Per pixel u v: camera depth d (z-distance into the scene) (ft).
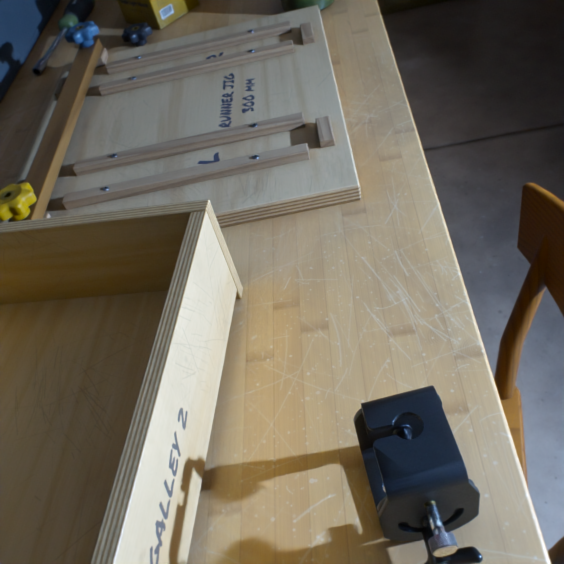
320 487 1.215
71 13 3.167
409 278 1.544
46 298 1.676
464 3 9.342
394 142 1.953
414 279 1.538
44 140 2.140
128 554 0.913
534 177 6.348
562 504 4.092
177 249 1.496
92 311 1.614
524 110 7.173
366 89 2.208
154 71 2.458
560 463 4.281
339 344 1.447
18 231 1.493
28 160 2.239
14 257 1.563
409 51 8.681
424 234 1.641
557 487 4.174
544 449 4.372
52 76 2.861
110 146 2.186
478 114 7.306
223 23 2.874
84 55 2.584
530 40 8.213
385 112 2.081
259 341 1.504
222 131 2.036
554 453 4.337
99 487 1.249
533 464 4.315
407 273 1.557
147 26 2.850
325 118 1.973
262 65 2.373
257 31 2.516
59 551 1.172
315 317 1.520
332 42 2.514
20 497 1.271
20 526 1.225
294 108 2.106
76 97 2.325
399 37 9.026
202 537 1.194
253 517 1.201
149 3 2.888
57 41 3.046
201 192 1.880
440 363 1.354
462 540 1.092
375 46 2.415
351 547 1.124
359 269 1.601
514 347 2.764
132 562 0.923
